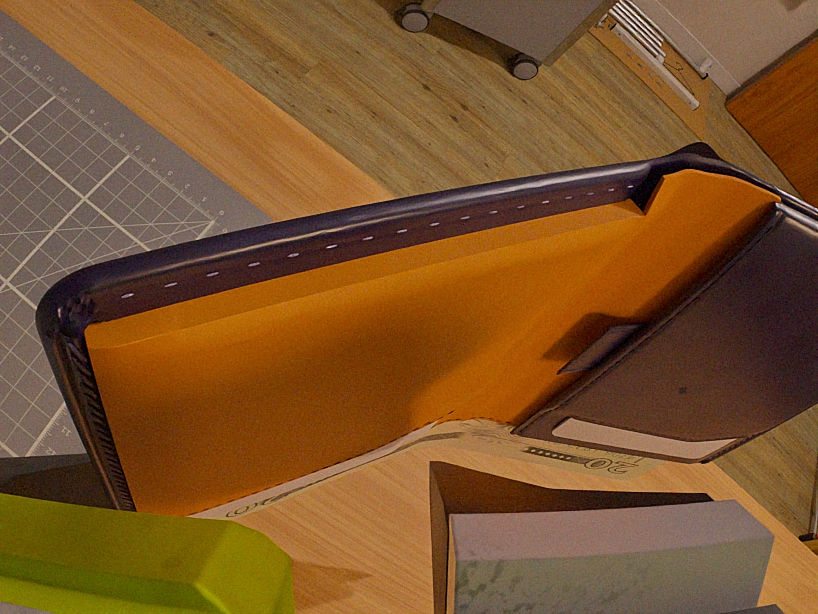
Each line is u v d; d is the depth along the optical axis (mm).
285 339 63
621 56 2031
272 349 63
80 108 251
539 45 1551
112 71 269
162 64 284
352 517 252
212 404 69
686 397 141
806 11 1978
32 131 236
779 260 98
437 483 100
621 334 122
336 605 235
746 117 2330
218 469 93
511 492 90
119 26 279
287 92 1266
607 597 63
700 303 110
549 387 149
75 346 51
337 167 313
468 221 68
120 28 278
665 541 64
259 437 88
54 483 92
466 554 63
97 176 246
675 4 2241
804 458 1757
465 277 70
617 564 62
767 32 2129
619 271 107
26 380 205
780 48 2150
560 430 163
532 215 74
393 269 65
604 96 1869
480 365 109
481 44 1654
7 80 236
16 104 236
